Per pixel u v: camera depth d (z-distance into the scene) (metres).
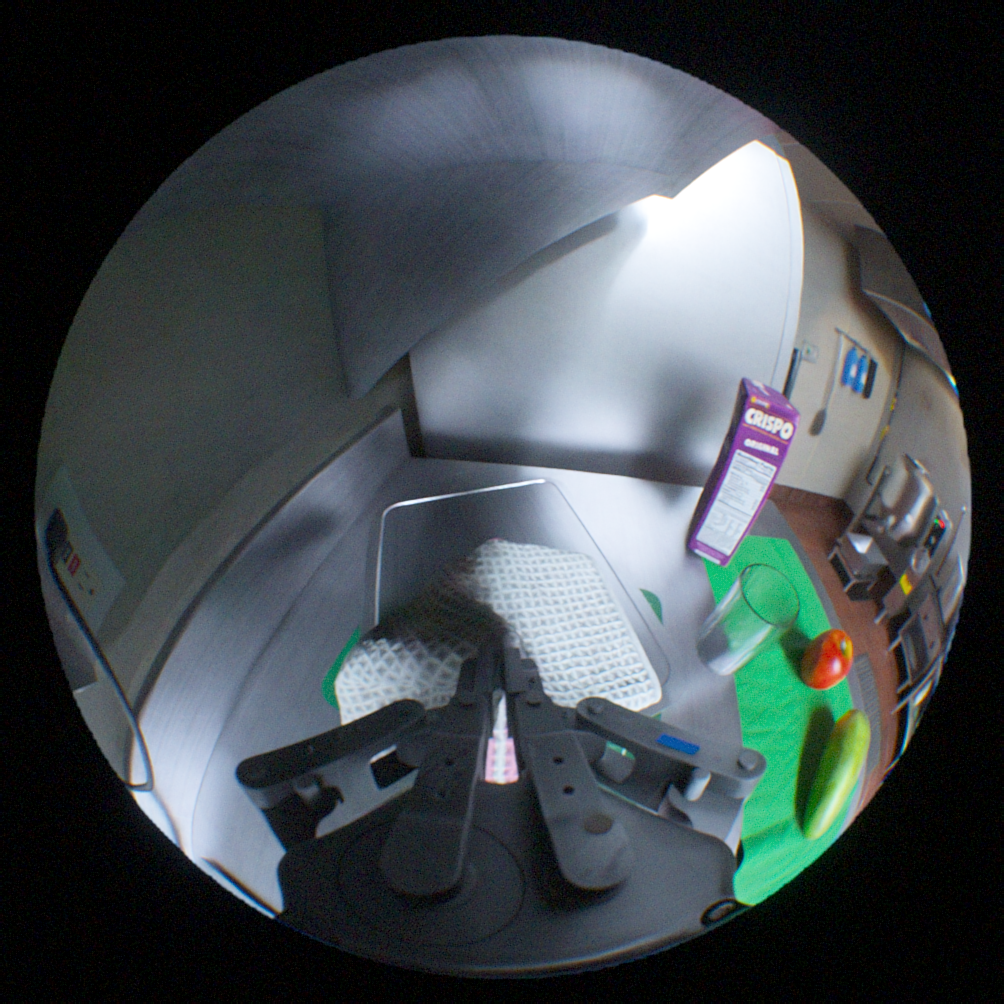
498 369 0.463
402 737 0.061
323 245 0.227
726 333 0.328
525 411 0.502
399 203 0.195
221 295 0.135
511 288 0.373
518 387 0.477
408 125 0.077
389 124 0.070
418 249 0.233
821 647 0.150
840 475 1.534
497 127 0.094
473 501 0.365
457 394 0.506
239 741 0.139
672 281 0.308
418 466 0.507
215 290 0.126
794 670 0.179
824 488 1.678
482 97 0.053
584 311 0.375
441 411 0.533
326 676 0.213
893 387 0.720
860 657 0.652
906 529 0.573
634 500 0.420
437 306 0.275
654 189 0.146
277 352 0.229
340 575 0.313
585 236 0.298
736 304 0.292
